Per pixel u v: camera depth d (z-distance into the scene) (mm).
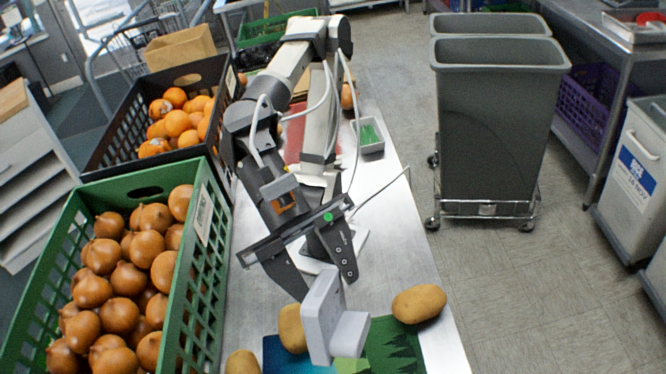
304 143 694
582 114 2033
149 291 714
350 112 1160
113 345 560
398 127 2607
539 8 3012
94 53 2271
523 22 1630
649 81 1967
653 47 1251
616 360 1304
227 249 817
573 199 1931
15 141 1861
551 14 2859
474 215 1971
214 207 785
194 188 707
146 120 1204
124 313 611
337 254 456
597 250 1683
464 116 1470
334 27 593
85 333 550
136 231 775
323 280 439
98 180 829
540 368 1361
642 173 1295
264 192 388
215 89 1289
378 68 3262
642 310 1420
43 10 3733
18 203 2220
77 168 2948
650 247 1429
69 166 2235
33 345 567
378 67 3276
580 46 2594
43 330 600
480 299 1630
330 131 647
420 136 2503
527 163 1556
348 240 462
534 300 1575
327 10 2485
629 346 1328
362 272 753
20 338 538
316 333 402
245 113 467
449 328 641
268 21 2371
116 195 808
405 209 853
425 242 781
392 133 2569
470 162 1616
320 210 467
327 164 681
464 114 1463
